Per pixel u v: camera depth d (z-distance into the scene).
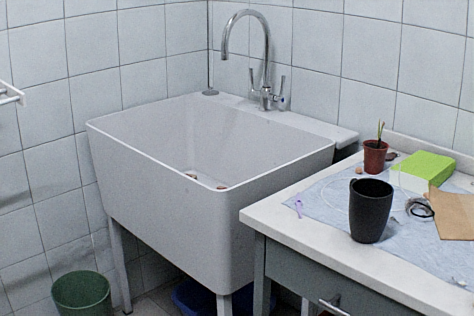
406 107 1.296
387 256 0.844
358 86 1.401
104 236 1.763
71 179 1.590
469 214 0.963
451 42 1.129
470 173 1.159
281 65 1.606
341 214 0.991
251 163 1.646
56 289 1.587
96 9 1.460
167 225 1.303
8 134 1.368
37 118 1.430
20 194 1.456
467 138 1.173
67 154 1.551
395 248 0.865
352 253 0.858
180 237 1.271
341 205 1.028
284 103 1.647
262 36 1.629
